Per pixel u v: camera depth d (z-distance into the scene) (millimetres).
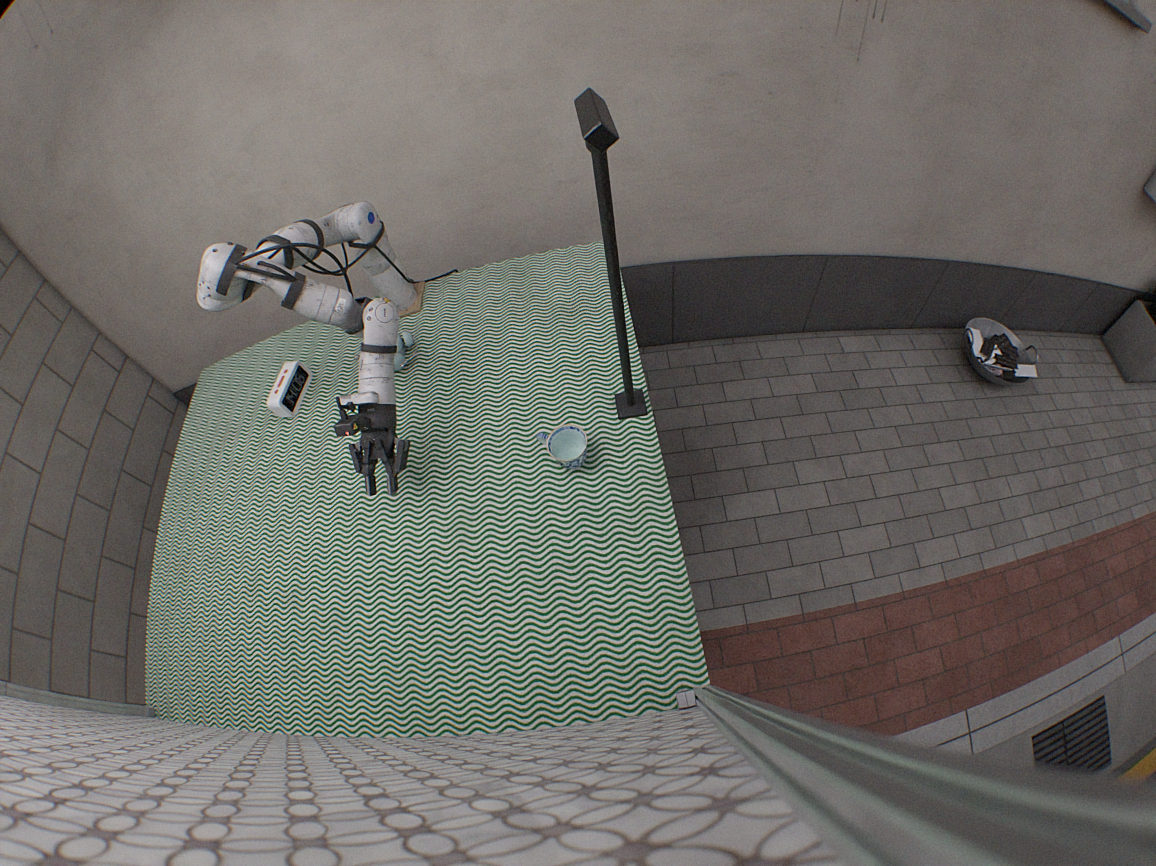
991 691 1312
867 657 1403
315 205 998
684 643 746
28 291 507
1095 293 1647
